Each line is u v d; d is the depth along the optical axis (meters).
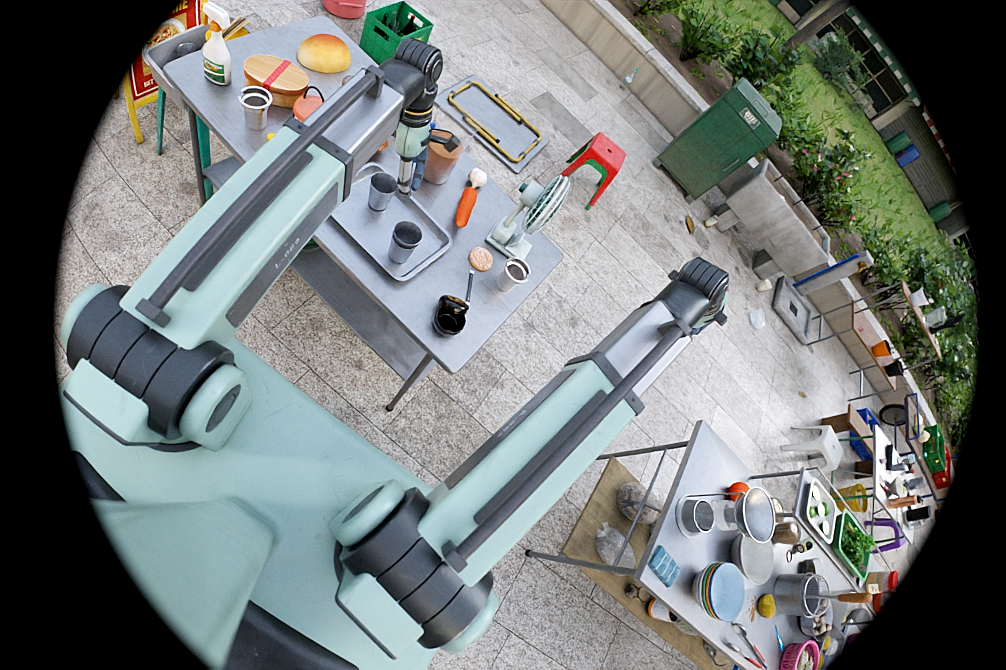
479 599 0.372
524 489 0.380
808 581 1.265
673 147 3.223
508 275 1.093
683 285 0.550
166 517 0.167
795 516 1.140
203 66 0.974
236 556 0.201
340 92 0.472
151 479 0.407
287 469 0.485
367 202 1.071
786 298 3.653
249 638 0.387
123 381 0.303
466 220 1.120
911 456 2.584
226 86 0.989
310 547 0.464
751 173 3.272
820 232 3.327
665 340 0.460
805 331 3.608
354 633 0.449
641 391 0.477
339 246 0.989
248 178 0.395
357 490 0.515
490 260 1.182
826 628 1.227
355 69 1.228
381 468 0.540
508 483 0.402
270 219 0.395
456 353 1.033
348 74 1.207
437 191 1.200
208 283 0.356
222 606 0.123
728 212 3.391
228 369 0.363
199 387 0.337
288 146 0.395
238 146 0.950
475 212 1.240
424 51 0.547
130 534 0.110
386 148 1.169
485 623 0.375
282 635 0.406
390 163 1.156
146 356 0.312
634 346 0.487
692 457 1.296
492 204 1.287
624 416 0.456
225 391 0.352
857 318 3.352
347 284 1.437
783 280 3.692
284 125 0.426
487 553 0.384
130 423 0.300
